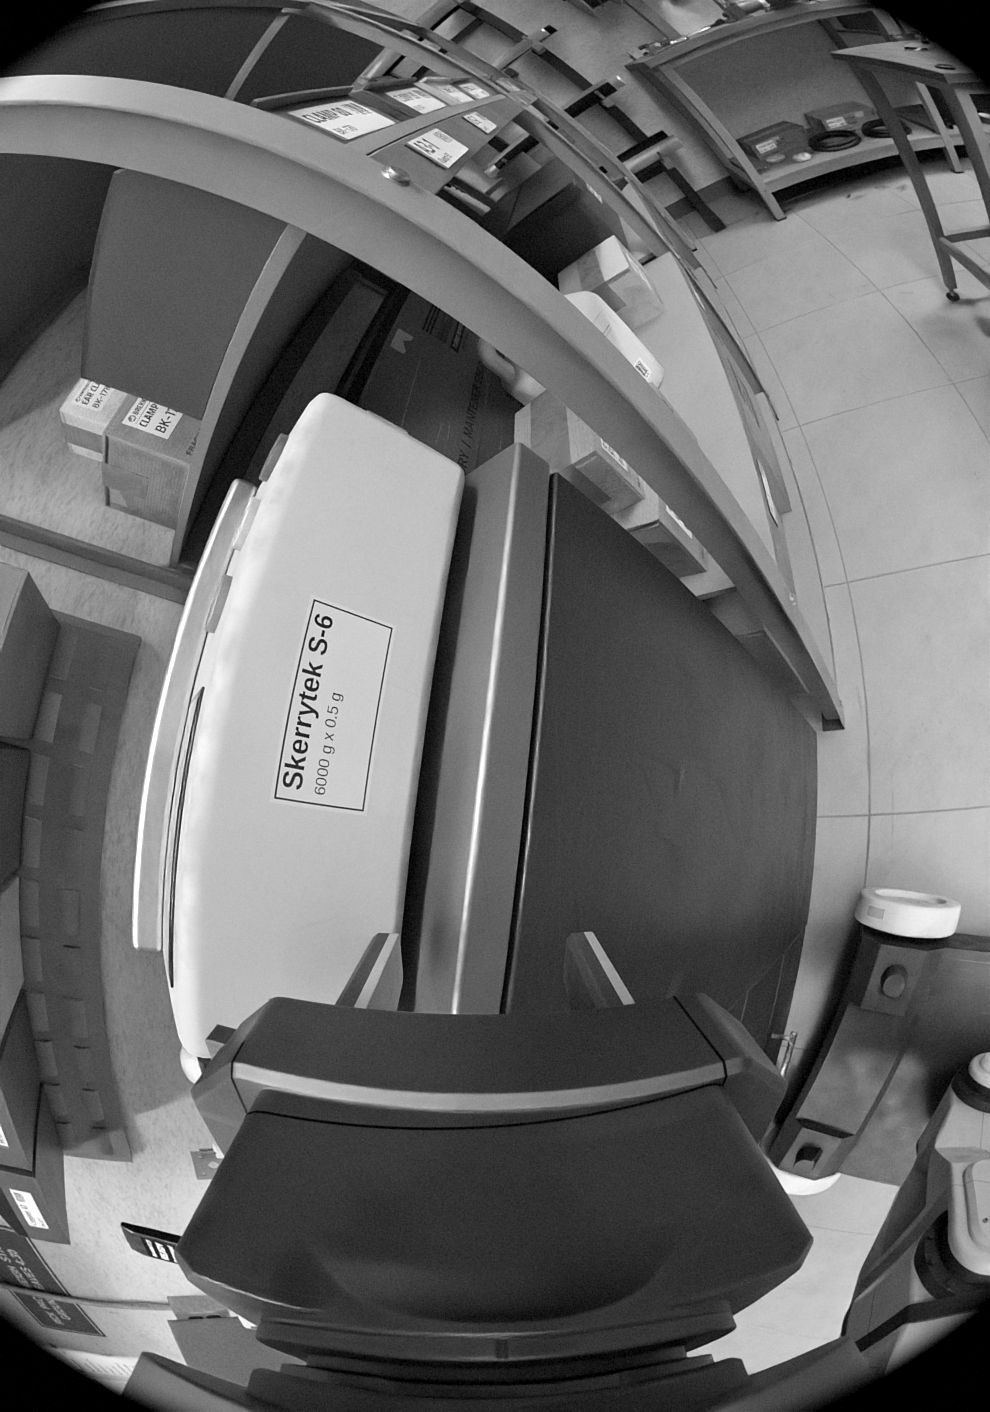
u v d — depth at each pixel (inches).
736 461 16.97
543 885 6.93
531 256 28.13
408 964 6.54
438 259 5.34
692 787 10.97
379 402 17.40
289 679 5.46
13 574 9.05
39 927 12.30
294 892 5.11
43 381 13.41
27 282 8.47
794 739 21.03
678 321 21.04
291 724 5.40
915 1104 10.77
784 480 31.78
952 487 22.20
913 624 25.12
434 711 7.68
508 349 7.25
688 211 51.54
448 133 5.56
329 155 3.14
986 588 19.93
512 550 7.35
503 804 6.56
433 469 7.44
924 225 16.29
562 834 7.35
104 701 16.55
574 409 8.60
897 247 21.24
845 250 27.78
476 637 7.29
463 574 8.09
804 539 29.85
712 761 12.08
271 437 24.00
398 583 6.73
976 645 20.51
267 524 5.47
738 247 42.38
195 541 19.68
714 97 22.44
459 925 5.92
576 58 21.08
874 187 19.97
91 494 16.58
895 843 23.17
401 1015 2.90
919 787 22.73
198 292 6.46
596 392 8.03
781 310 36.76
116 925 15.57
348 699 5.97
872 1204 9.64
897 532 26.68
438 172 4.91
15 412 12.52
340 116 3.85
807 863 23.16
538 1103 2.05
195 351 8.18
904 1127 10.35
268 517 5.49
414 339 19.30
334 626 5.94
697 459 9.38
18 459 13.22
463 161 5.62
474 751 6.62
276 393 22.94
